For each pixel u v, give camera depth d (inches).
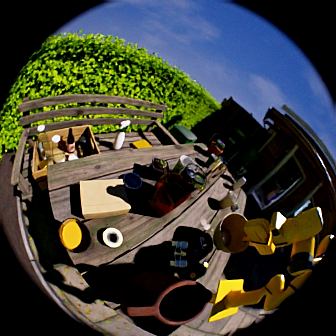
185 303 4.31
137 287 5.12
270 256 62.82
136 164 19.08
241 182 30.27
